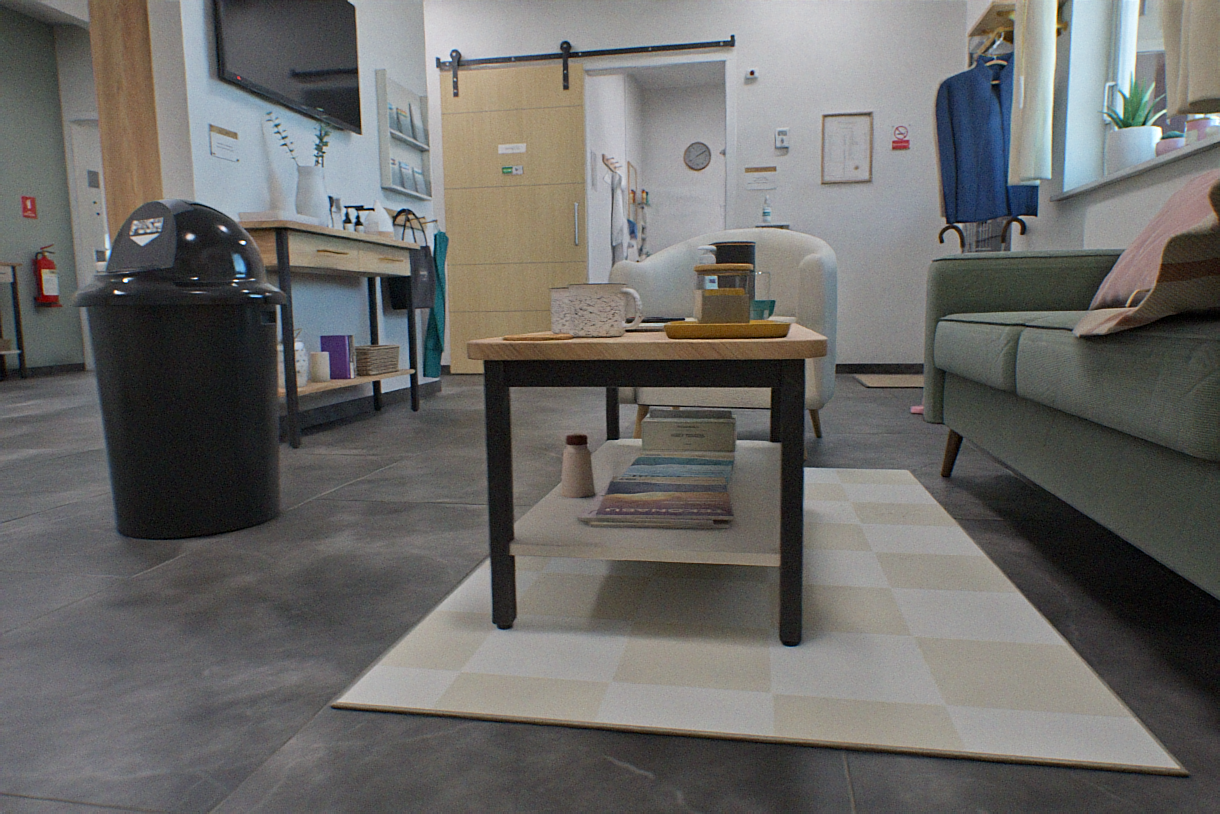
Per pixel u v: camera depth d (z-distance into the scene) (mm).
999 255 2054
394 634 1173
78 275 6907
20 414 3906
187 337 1635
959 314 1945
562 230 5655
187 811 762
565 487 1426
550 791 785
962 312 2066
